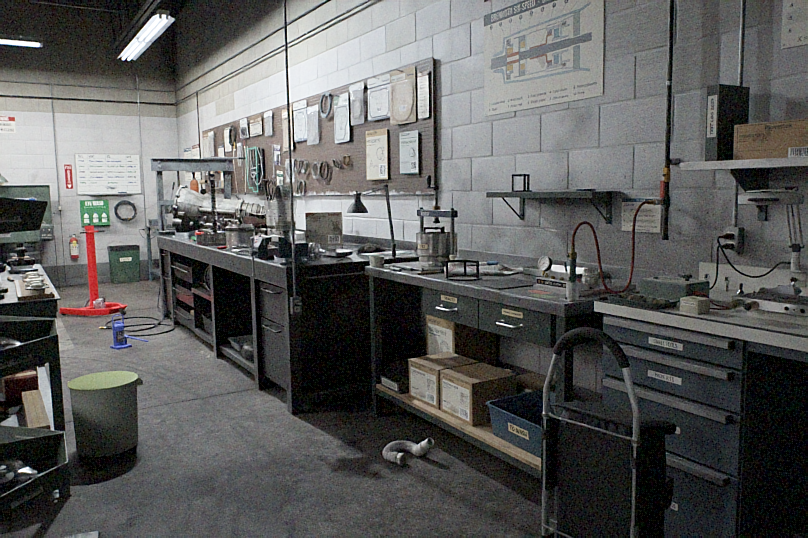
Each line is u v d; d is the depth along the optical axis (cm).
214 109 860.9
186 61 965.1
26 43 781.6
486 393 317.1
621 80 302.7
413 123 449.7
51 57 943.2
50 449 223.6
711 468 207.6
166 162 708.7
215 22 829.8
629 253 306.1
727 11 257.2
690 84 273.1
